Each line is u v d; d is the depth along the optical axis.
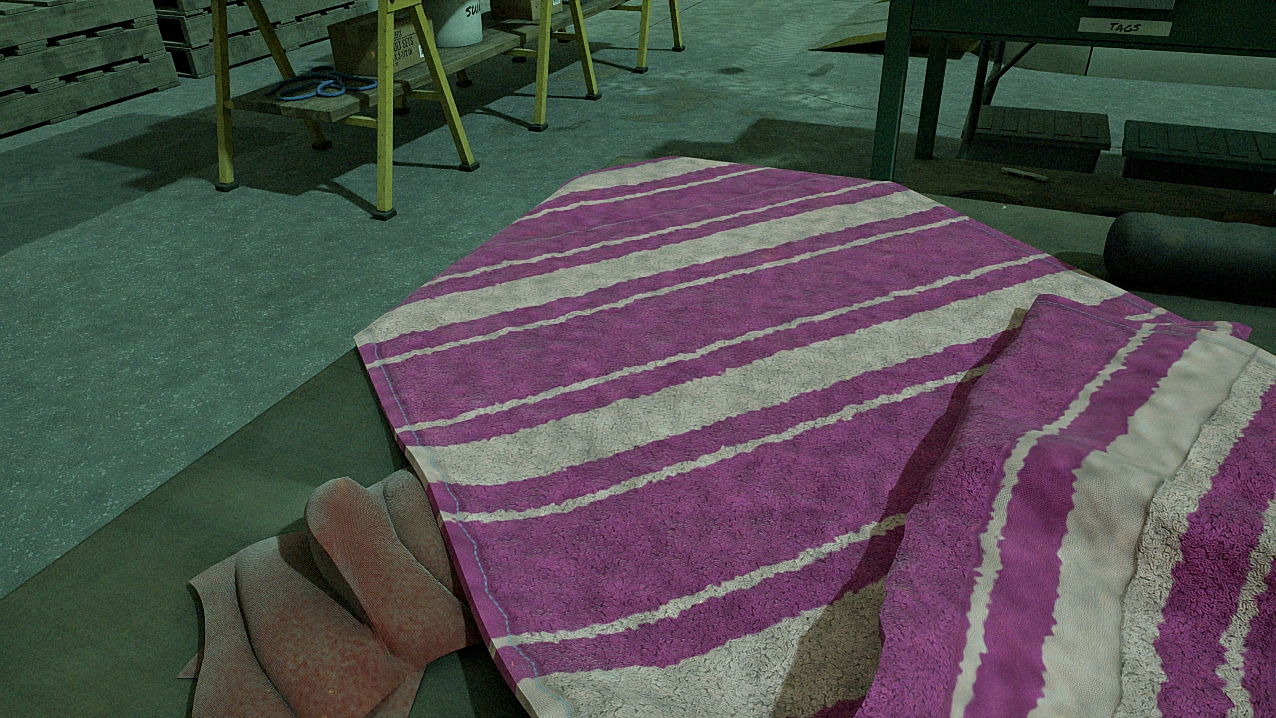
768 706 0.232
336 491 0.266
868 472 0.314
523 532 0.289
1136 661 0.238
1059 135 2.407
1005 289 0.425
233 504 0.316
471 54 3.059
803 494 0.305
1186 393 0.322
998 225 0.501
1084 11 1.430
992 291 0.423
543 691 0.219
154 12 3.872
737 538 0.287
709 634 0.254
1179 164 2.273
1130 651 0.241
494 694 0.244
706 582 0.271
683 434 0.336
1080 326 0.374
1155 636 0.246
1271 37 1.341
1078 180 2.056
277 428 0.355
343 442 0.345
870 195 0.535
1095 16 1.426
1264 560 0.243
